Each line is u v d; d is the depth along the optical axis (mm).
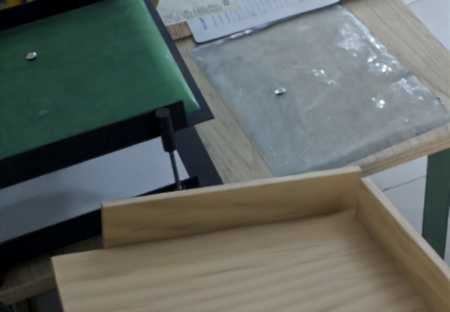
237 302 745
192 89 941
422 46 1145
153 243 817
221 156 1042
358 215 862
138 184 998
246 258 801
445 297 720
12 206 996
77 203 988
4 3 1296
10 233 967
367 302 752
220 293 755
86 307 733
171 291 755
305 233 841
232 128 1075
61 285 757
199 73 1158
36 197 1002
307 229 847
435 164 1119
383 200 814
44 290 954
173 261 793
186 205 815
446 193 1169
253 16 1225
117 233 805
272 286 766
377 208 819
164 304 740
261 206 844
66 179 1017
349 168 864
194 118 907
